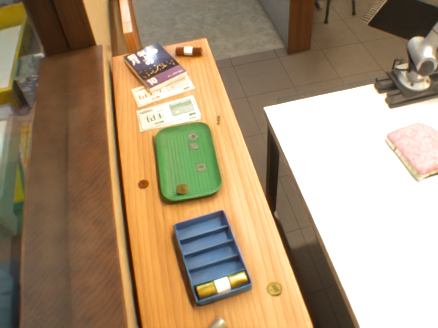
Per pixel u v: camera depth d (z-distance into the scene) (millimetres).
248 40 2838
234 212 850
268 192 1580
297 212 1930
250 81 2553
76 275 596
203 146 966
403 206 1044
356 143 1193
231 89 2511
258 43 2811
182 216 848
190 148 960
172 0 3248
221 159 944
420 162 1078
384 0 3160
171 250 797
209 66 1166
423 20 2958
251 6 3135
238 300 726
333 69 2604
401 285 902
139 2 3256
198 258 780
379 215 1030
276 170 1487
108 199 688
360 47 2751
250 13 3068
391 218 1022
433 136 1135
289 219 1907
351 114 1271
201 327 694
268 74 2591
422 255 948
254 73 2602
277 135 1225
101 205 680
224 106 1057
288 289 735
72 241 635
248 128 2295
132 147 977
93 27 1035
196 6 3167
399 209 1038
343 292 914
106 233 644
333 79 2540
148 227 833
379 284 908
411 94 1255
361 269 936
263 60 2686
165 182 898
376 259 951
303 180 1115
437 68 1349
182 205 866
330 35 2850
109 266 606
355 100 1311
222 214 836
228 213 849
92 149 763
